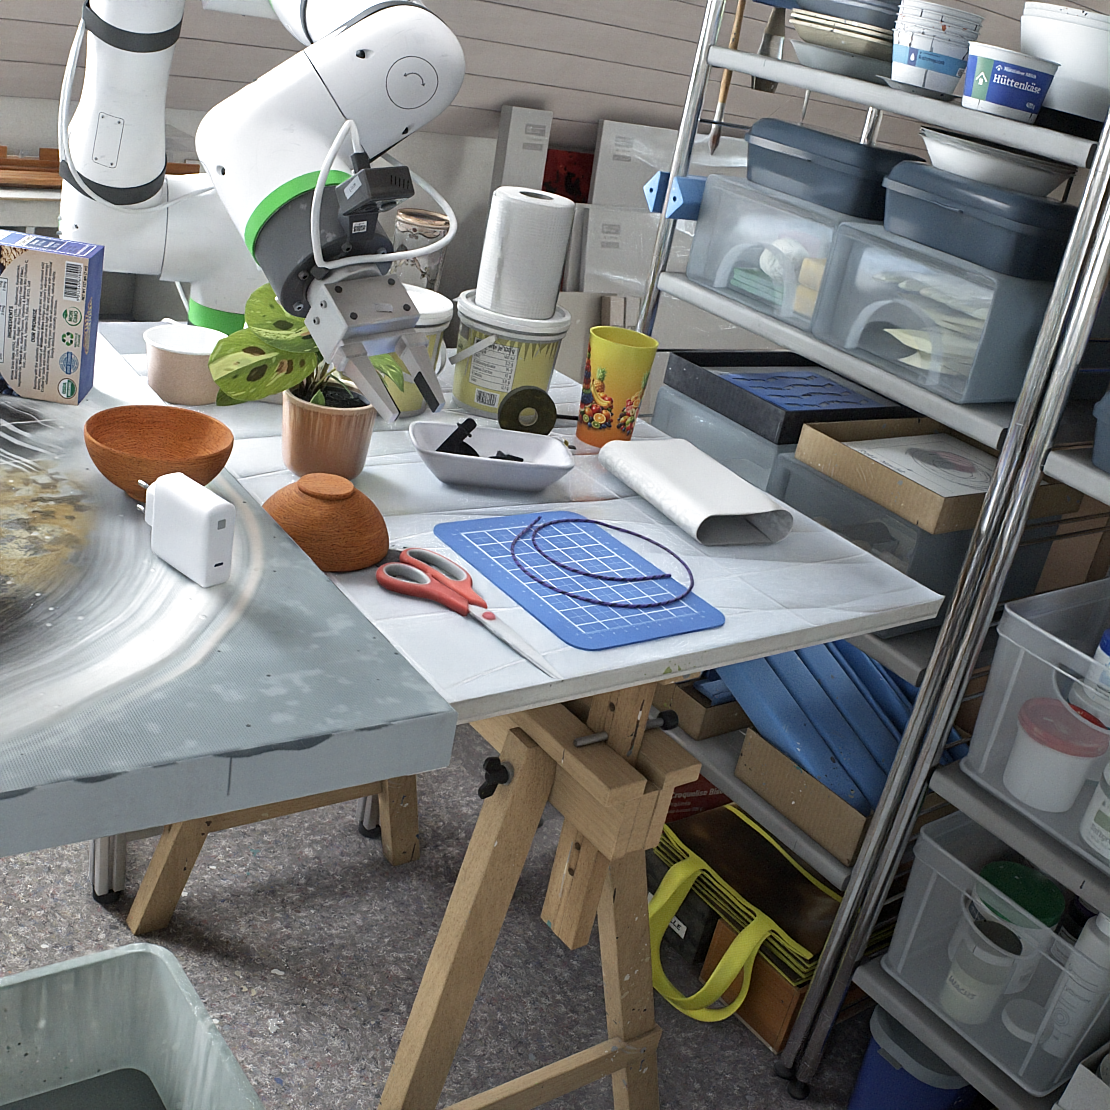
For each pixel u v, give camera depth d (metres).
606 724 1.180
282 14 1.229
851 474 1.513
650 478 1.323
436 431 1.323
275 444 1.291
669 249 1.720
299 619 0.885
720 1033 1.753
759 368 1.853
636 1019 1.444
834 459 1.531
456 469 1.259
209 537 0.874
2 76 2.319
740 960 1.725
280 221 0.959
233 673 0.804
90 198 1.485
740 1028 1.770
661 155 3.251
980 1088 1.422
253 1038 1.578
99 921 1.706
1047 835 1.358
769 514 1.341
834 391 1.812
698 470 1.358
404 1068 1.250
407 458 1.327
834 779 1.633
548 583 1.113
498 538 1.179
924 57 1.401
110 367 1.278
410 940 1.807
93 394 1.199
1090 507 1.707
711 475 1.351
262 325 1.166
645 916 1.385
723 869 1.836
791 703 1.707
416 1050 1.241
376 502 1.207
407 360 0.985
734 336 3.535
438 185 3.063
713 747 1.788
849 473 1.515
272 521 1.021
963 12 1.374
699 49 1.613
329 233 0.950
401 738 0.799
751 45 3.012
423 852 1.998
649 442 1.414
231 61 2.504
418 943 1.805
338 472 1.207
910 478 1.532
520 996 1.748
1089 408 1.513
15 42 2.243
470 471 1.262
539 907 1.932
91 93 1.393
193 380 1.330
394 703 0.811
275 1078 1.527
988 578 1.356
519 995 1.749
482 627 1.022
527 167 3.015
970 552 1.371
